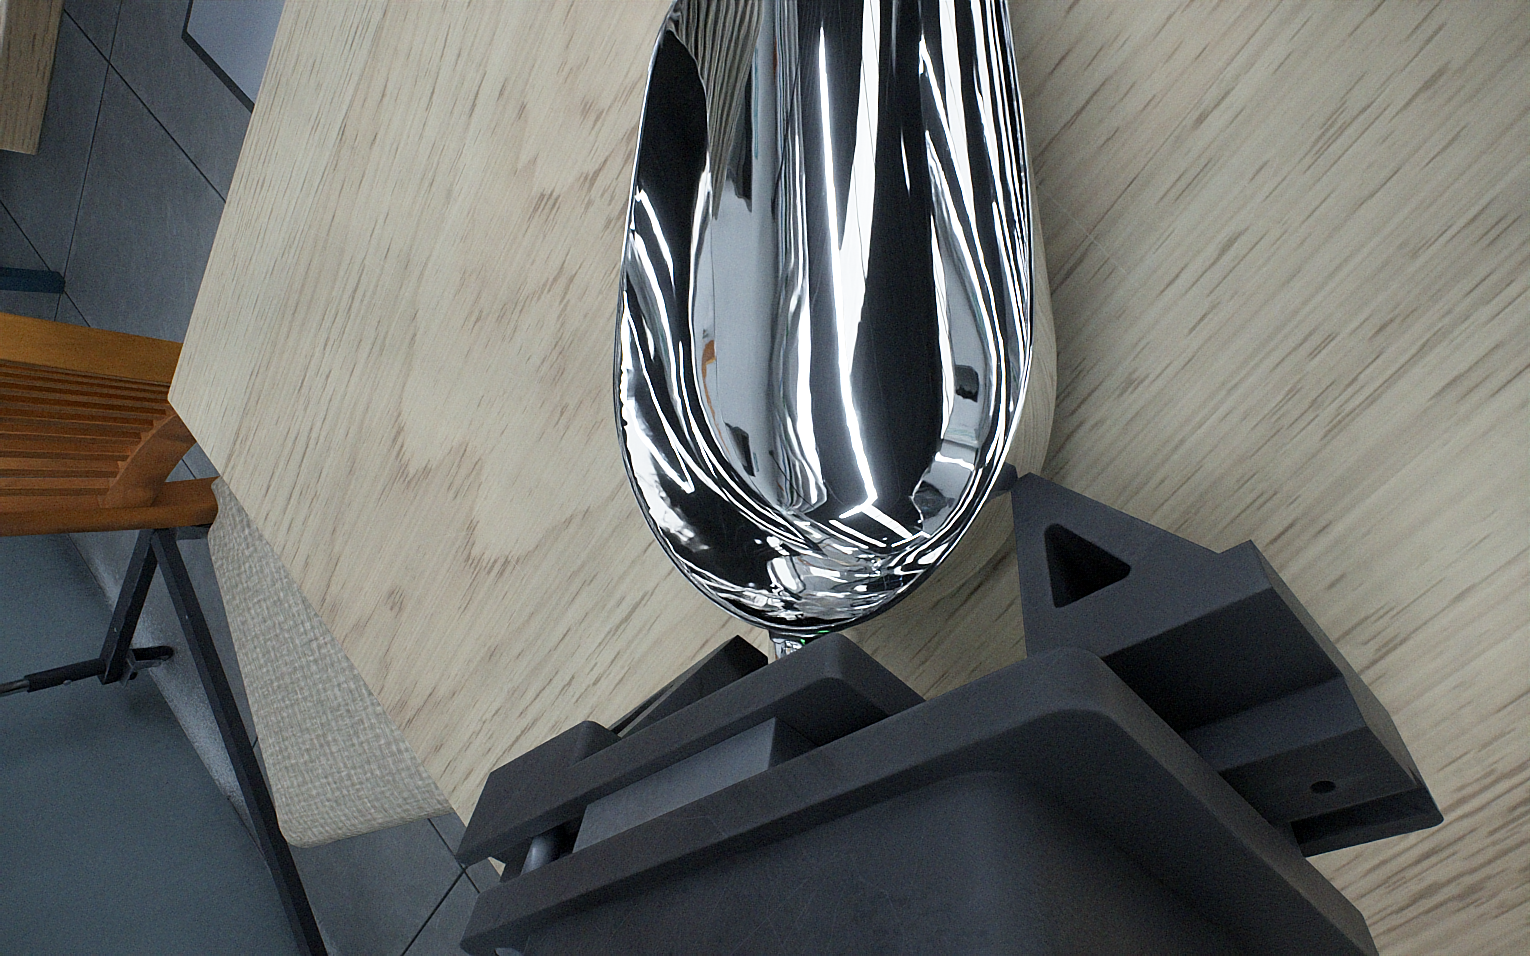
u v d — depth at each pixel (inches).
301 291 12.54
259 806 65.45
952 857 3.07
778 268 8.01
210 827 77.45
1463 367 5.80
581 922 4.45
